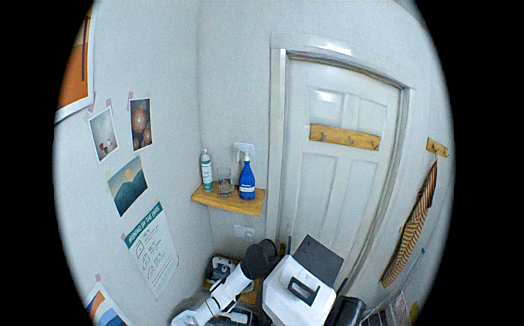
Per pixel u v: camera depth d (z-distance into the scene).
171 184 0.586
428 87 0.355
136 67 0.331
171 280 0.551
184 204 0.688
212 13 0.586
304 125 0.746
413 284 0.631
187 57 0.595
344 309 0.321
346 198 0.809
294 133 0.769
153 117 0.451
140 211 0.406
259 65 0.631
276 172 0.753
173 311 0.527
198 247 0.828
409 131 0.484
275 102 0.652
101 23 0.148
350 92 0.627
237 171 0.821
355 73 0.589
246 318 0.696
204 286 0.850
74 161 0.151
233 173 0.831
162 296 0.470
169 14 0.410
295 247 1.005
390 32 0.384
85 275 0.138
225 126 0.759
